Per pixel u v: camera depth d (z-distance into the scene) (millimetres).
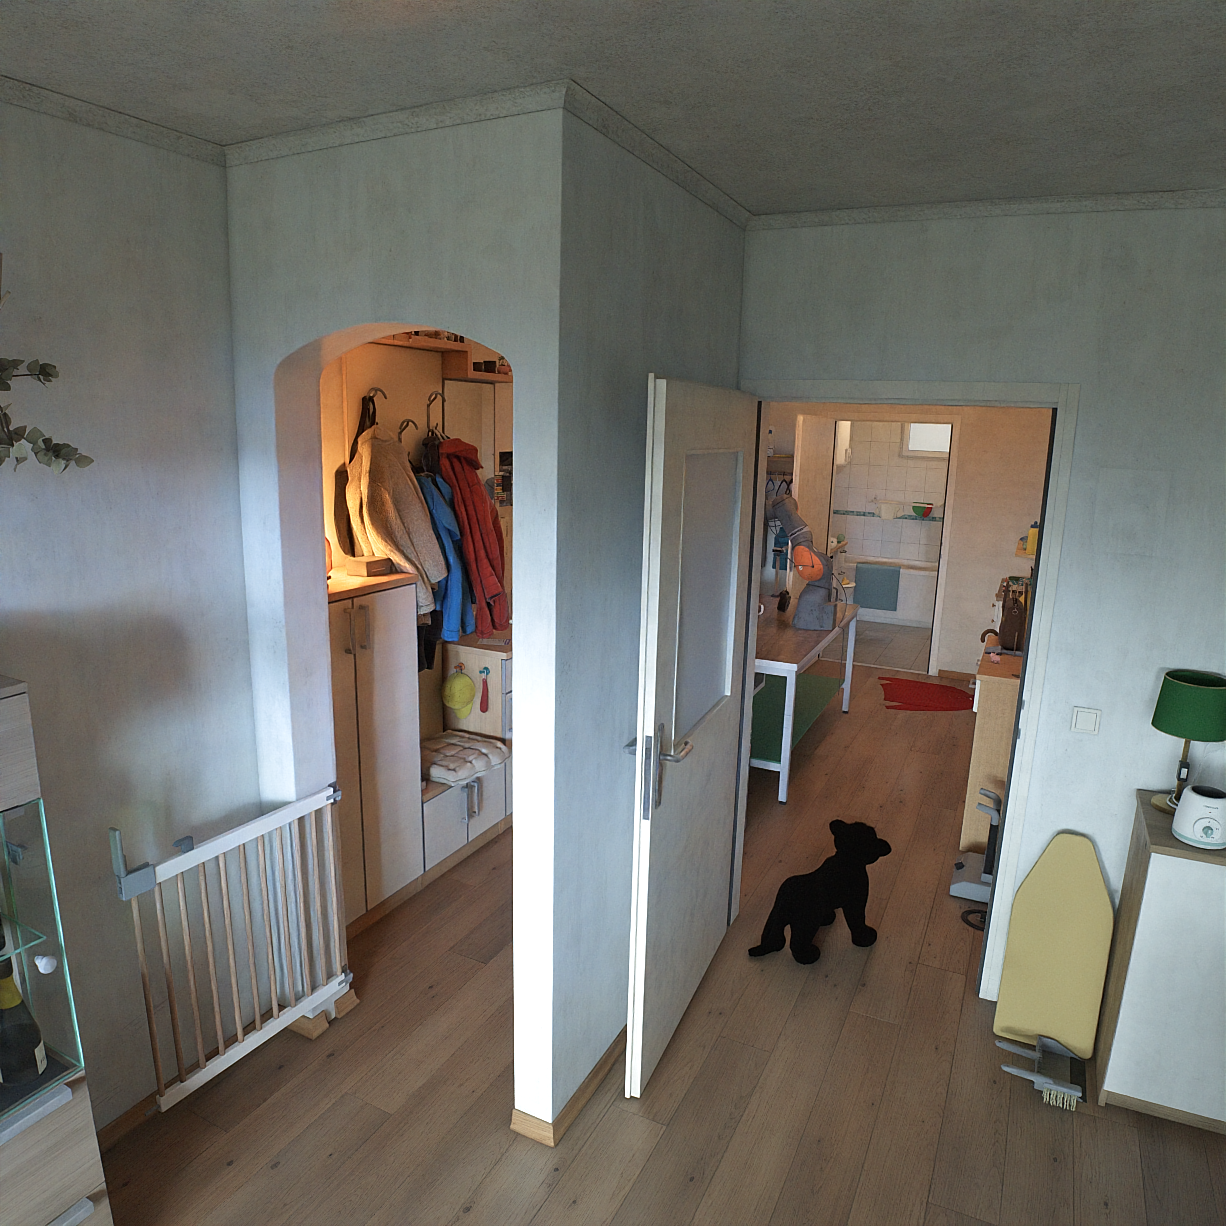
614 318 2063
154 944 2263
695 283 2487
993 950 2859
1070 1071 2540
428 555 3344
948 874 3749
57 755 1971
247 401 2292
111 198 1925
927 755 5163
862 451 9263
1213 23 1315
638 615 2391
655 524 2091
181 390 2160
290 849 2533
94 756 2057
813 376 2804
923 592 8524
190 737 2306
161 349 2095
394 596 3145
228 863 2468
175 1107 2320
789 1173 2181
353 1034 2657
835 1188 2135
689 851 2644
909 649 7723
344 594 2899
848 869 3186
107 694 2072
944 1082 2508
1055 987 2639
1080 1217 2036
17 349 1784
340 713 2958
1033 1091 2468
